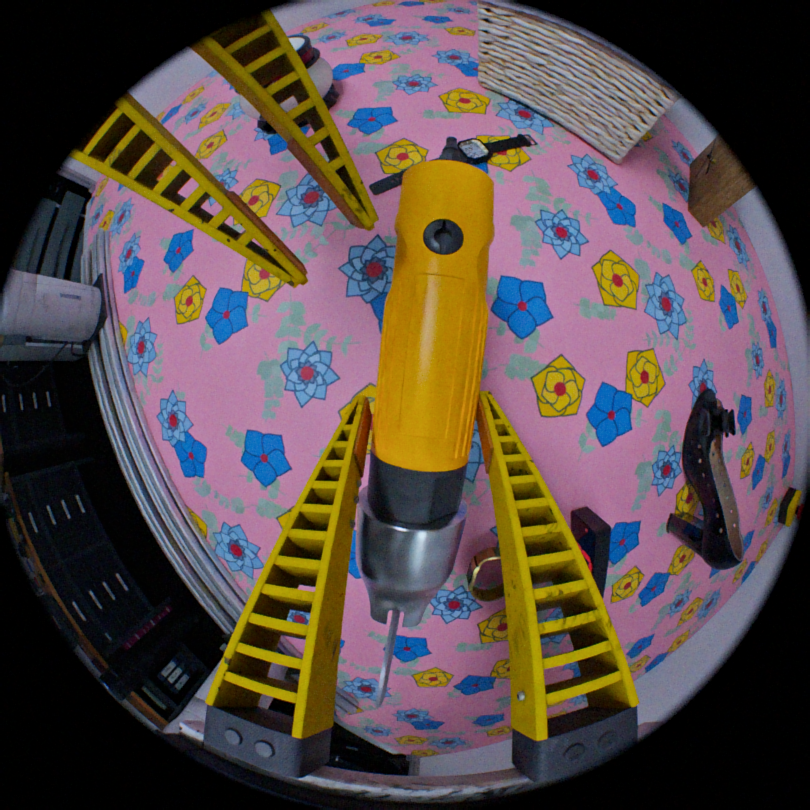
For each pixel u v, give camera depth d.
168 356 0.324
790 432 0.238
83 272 0.307
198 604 1.233
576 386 0.288
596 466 0.291
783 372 0.236
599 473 0.291
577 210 0.271
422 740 0.352
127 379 0.322
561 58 0.135
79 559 0.848
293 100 0.229
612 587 0.298
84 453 1.347
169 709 0.691
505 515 0.076
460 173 0.084
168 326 0.321
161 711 0.653
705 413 0.240
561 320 0.284
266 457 0.320
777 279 0.194
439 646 0.323
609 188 0.262
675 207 0.250
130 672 0.519
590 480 0.293
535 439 0.295
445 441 0.102
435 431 0.101
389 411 0.106
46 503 0.780
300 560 0.065
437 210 0.088
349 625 0.330
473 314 0.098
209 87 0.288
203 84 0.288
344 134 0.285
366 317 0.300
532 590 0.054
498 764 0.271
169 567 1.314
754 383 0.253
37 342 0.716
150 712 0.527
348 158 0.053
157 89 0.224
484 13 0.110
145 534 1.319
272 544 0.329
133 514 1.318
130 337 0.330
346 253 0.297
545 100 0.221
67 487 1.006
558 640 0.310
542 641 0.312
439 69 0.262
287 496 0.321
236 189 0.301
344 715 0.356
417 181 0.089
